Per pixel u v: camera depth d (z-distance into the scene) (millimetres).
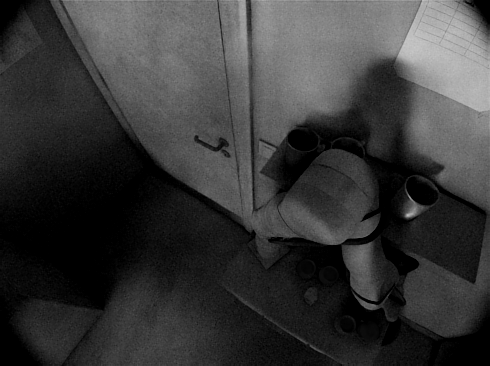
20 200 1347
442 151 549
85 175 1704
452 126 492
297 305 867
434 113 497
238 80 744
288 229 383
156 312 1659
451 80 426
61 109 1347
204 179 1632
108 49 1057
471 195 581
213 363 1486
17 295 908
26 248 1484
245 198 1444
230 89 797
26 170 1312
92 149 1662
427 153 578
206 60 773
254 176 1199
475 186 556
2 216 1276
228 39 649
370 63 502
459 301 980
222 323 1613
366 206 285
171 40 789
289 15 522
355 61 518
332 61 549
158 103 1182
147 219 2032
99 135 1661
